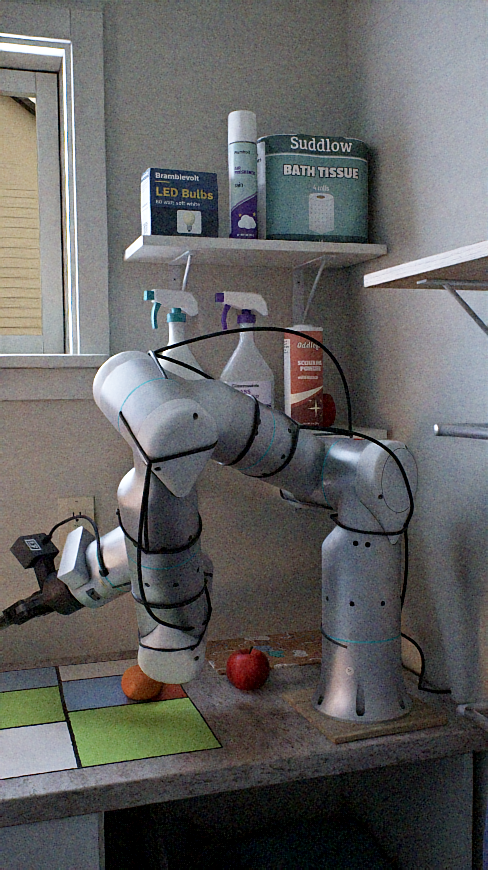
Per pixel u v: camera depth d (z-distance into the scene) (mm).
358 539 1274
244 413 1154
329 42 1728
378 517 1268
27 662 1614
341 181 1584
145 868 1471
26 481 1602
